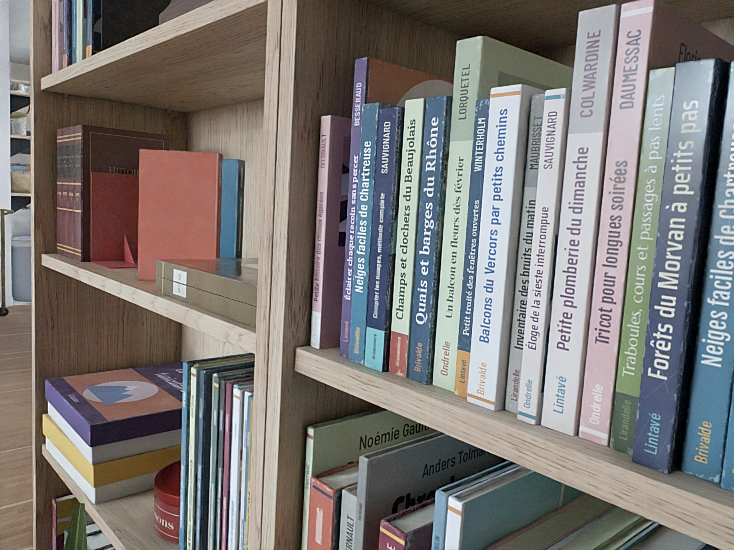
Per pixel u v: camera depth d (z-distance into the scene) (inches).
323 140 19.05
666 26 12.07
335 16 19.25
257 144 41.12
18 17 218.83
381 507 18.50
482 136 14.67
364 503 18.01
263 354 20.30
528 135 13.89
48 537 45.86
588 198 12.64
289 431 20.05
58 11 39.73
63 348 44.92
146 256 32.61
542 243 13.35
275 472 19.98
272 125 19.44
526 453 13.20
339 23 19.38
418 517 18.08
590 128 12.56
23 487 76.11
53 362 44.58
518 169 13.93
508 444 13.55
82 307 45.46
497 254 14.25
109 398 40.31
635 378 12.08
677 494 10.85
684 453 11.53
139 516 35.44
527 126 13.96
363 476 17.99
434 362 16.29
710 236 11.06
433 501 18.99
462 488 16.40
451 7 19.97
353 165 18.15
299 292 19.63
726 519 10.26
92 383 43.23
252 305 22.60
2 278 172.38
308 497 20.34
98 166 39.48
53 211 43.34
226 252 36.44
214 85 36.39
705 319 11.17
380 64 17.93
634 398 12.11
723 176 10.87
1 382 116.01
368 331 17.65
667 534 14.84
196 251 32.35
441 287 16.01
